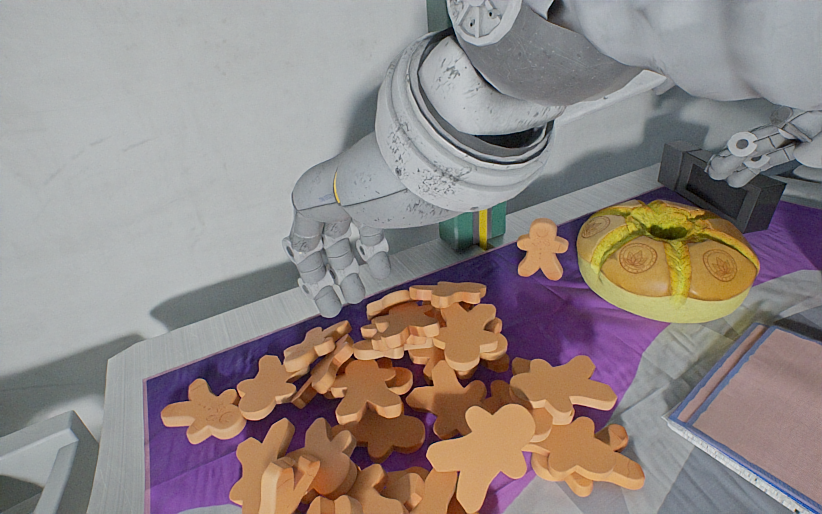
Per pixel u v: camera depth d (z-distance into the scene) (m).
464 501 0.318
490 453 0.332
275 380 0.443
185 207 0.653
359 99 0.704
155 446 0.406
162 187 0.627
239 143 0.650
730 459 0.341
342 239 0.441
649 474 0.345
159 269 0.673
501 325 0.457
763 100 1.241
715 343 0.455
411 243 0.875
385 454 0.371
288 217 0.734
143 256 0.654
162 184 0.625
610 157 1.039
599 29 0.114
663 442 0.367
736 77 0.105
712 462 0.349
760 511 0.322
